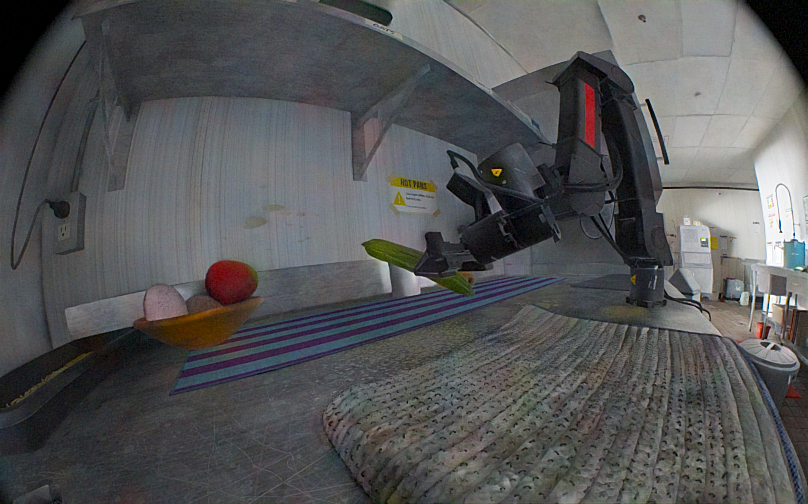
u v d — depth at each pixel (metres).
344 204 0.618
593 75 0.203
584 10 0.596
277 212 0.511
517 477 0.056
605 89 0.213
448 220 0.875
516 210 0.247
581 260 0.897
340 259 0.626
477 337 0.252
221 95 0.357
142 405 0.117
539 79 0.779
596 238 0.802
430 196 0.810
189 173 0.364
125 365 0.194
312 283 0.543
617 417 0.069
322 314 0.452
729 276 2.558
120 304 0.273
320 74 0.399
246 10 0.159
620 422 0.065
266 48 0.270
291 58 0.322
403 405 0.104
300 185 0.537
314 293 0.548
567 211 0.248
